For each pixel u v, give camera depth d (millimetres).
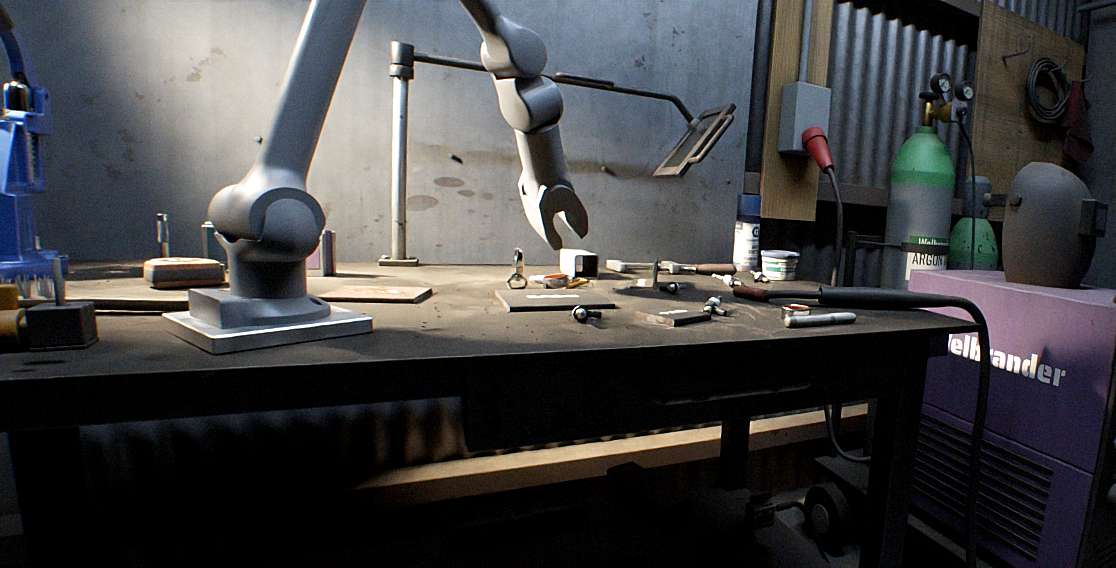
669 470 1786
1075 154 2407
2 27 642
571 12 1311
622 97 1414
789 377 821
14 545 886
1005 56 2174
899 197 1670
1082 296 1172
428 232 1212
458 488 1333
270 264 506
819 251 1996
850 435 2210
